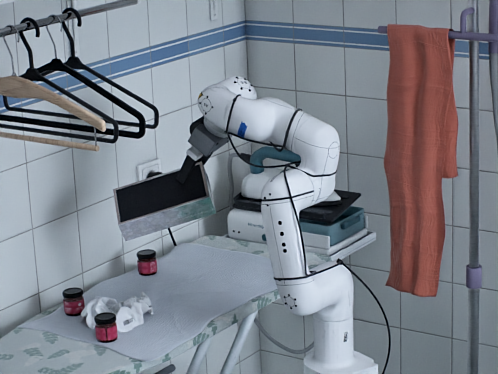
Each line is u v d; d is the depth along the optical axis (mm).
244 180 3423
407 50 3022
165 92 3315
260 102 2652
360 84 3404
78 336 2804
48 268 3042
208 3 3413
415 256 3143
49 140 2523
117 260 3242
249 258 3235
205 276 3129
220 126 2687
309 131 2609
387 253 3487
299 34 3469
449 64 2980
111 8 2737
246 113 2637
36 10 2904
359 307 3581
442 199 3081
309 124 2619
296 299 2597
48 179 3006
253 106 2641
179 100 3365
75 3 2980
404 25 3026
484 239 3312
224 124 2674
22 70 2893
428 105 3026
